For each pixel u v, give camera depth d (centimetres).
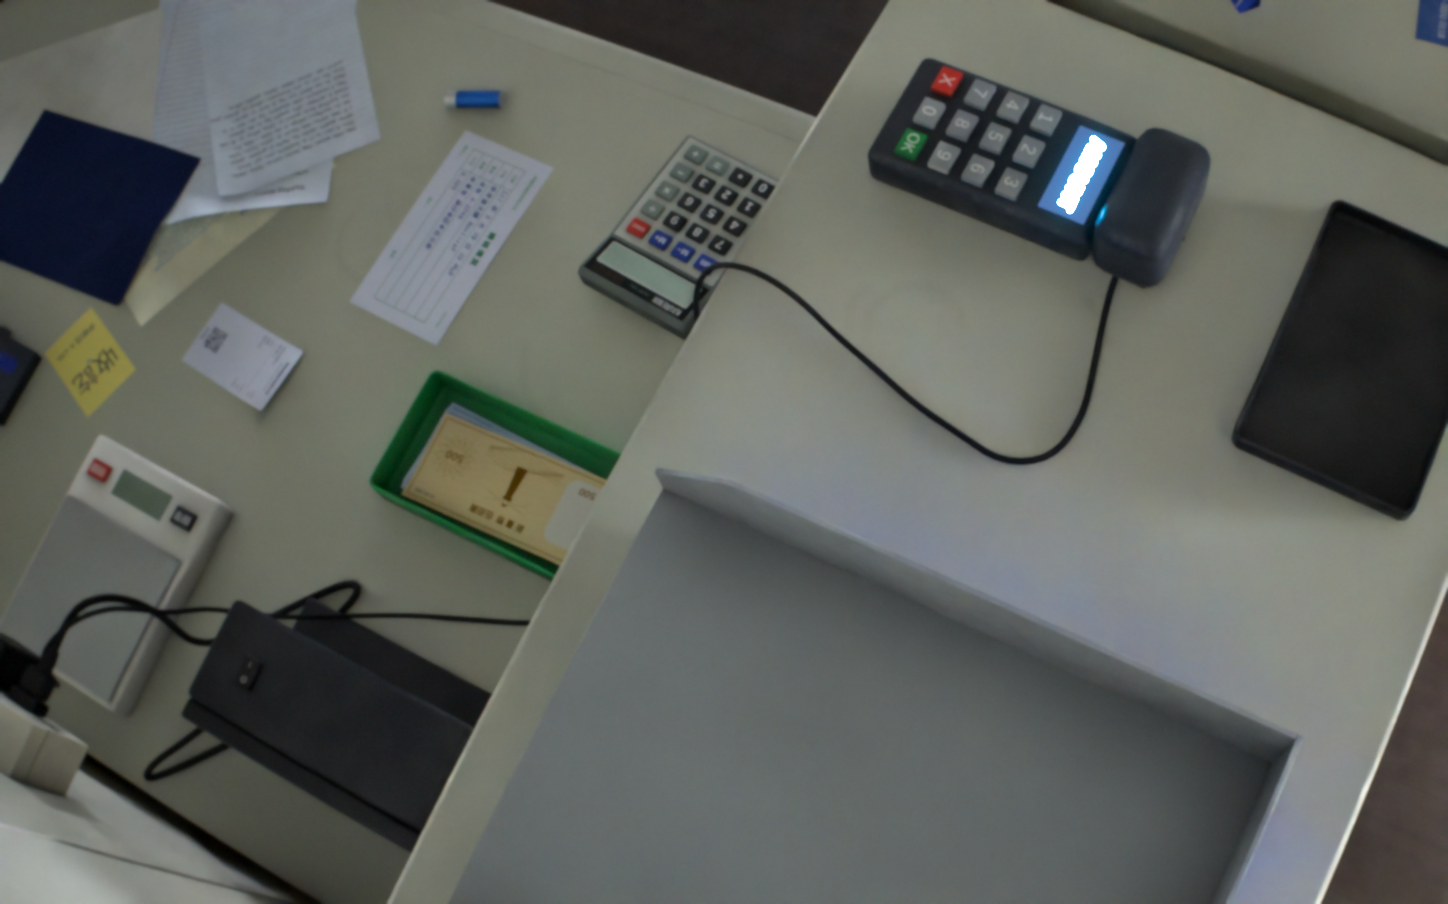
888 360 90.5
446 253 119.4
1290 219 93.0
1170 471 88.7
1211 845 75.8
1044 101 91.5
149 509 110.8
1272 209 93.2
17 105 124.8
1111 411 89.7
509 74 124.0
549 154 121.7
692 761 77.0
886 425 89.5
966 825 76.1
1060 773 76.8
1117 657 71.8
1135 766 76.8
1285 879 82.5
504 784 84.0
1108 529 87.8
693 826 76.1
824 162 94.1
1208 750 77.0
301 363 117.0
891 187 93.6
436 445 114.4
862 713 77.6
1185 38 97.8
